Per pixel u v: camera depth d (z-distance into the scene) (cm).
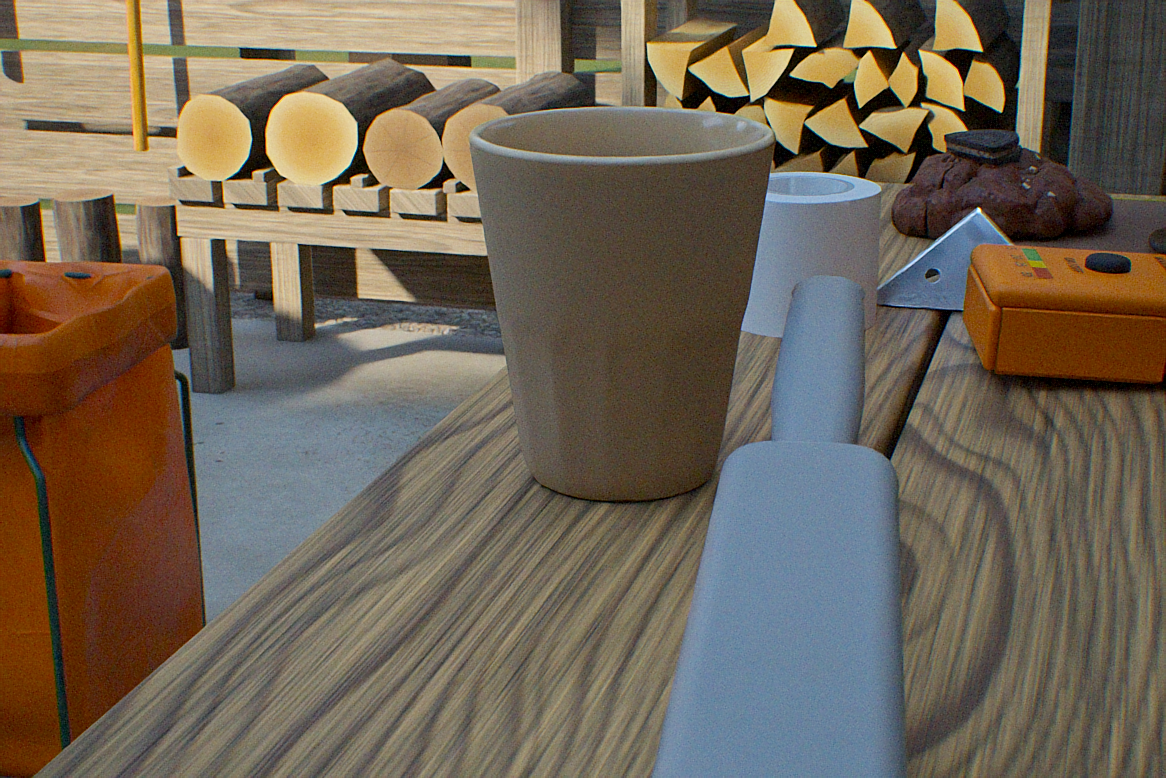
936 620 45.4
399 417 333.9
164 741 39.8
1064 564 48.6
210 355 345.1
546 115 55.5
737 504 33.9
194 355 346.0
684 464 52.8
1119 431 58.6
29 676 206.7
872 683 27.1
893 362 65.8
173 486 224.2
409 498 53.4
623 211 48.9
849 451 36.5
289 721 40.6
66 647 205.2
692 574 48.1
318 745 39.6
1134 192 174.7
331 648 44.1
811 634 28.6
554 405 52.0
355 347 376.1
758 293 68.8
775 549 31.8
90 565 205.2
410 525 51.4
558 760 38.9
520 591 47.1
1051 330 61.8
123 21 382.1
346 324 392.7
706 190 49.3
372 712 41.0
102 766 38.8
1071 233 83.1
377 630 45.0
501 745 39.6
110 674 217.0
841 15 333.0
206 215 338.0
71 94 390.3
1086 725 40.3
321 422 331.5
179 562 226.3
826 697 26.7
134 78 375.0
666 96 341.4
